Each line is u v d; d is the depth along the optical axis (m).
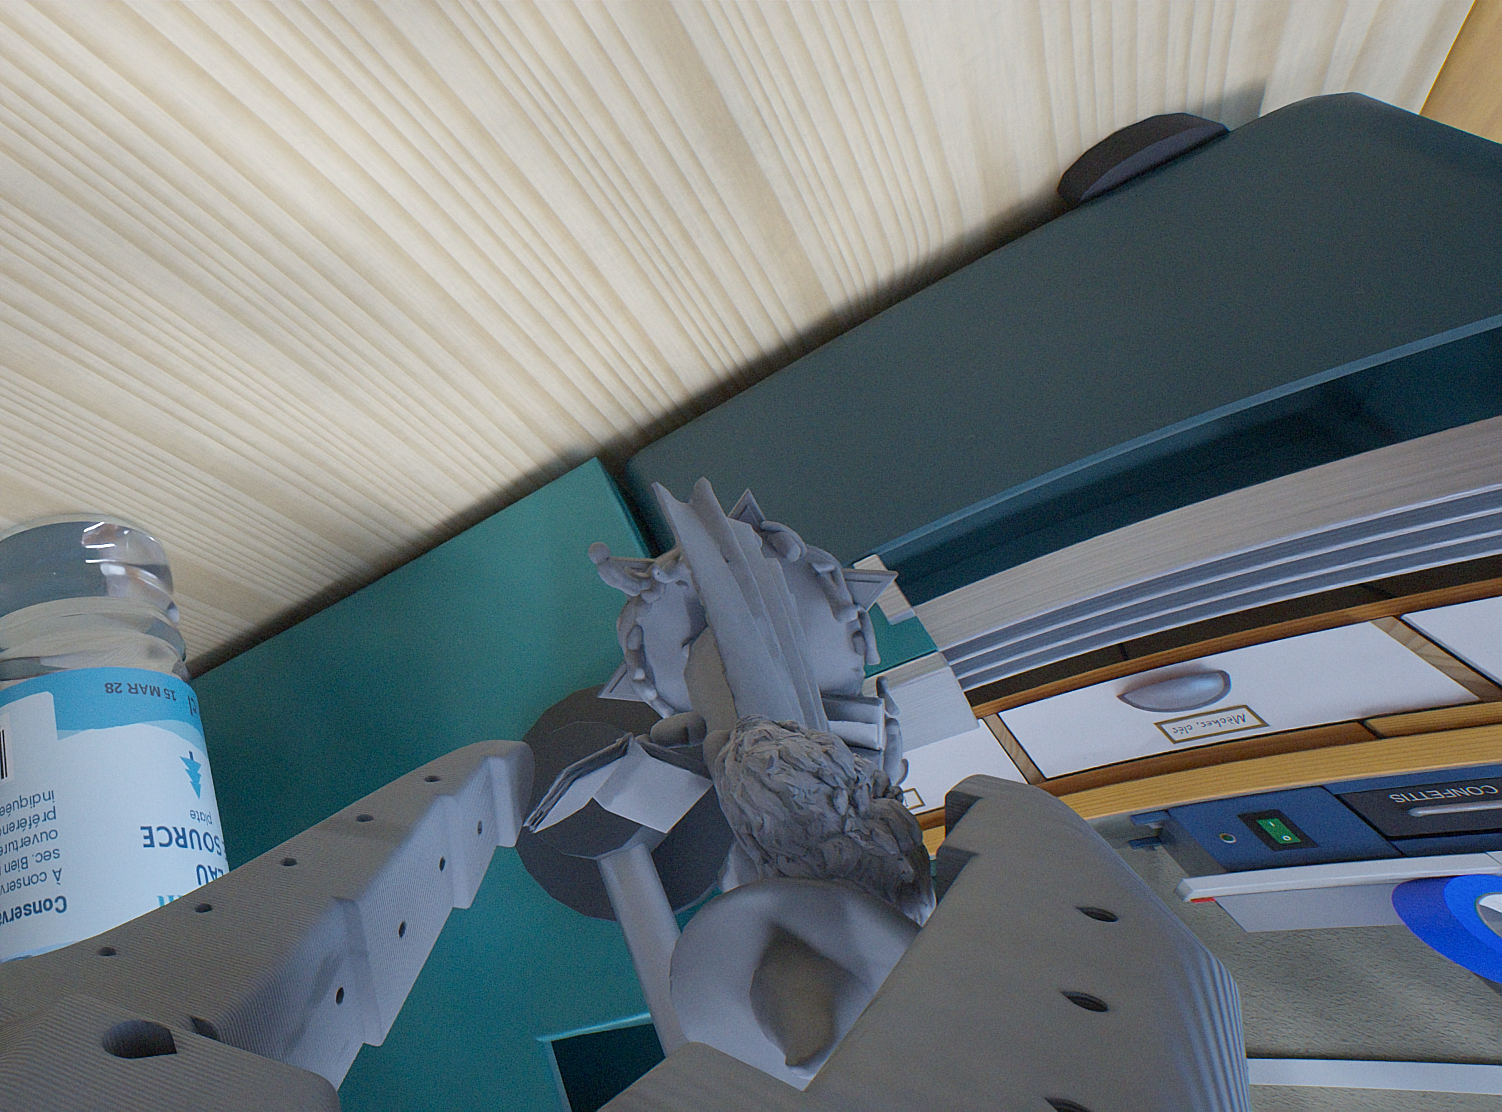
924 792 1.357
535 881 0.235
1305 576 0.191
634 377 0.248
